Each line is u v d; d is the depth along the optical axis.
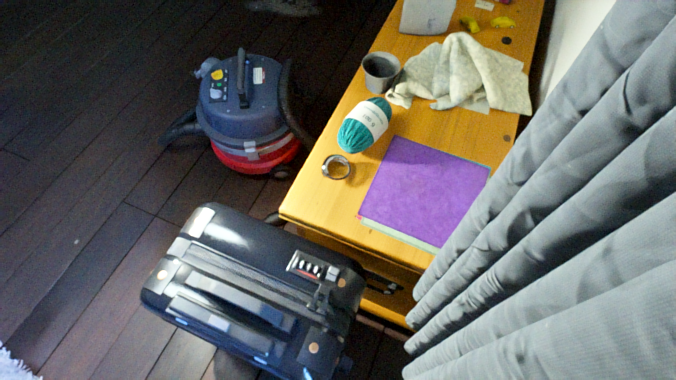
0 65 1.651
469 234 0.433
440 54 0.853
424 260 0.640
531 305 0.212
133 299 1.140
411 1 0.866
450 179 0.719
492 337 0.270
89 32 1.776
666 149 0.140
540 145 0.289
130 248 1.225
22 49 1.707
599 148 0.193
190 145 1.445
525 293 0.218
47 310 1.119
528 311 0.216
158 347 1.072
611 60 0.217
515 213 0.273
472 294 0.330
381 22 1.855
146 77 1.629
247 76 1.196
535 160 0.300
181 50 1.723
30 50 1.704
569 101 0.251
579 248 0.206
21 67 1.649
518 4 1.024
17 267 1.185
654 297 0.105
